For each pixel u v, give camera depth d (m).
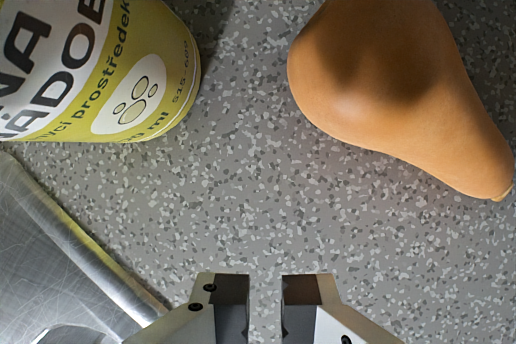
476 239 0.173
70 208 0.195
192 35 0.182
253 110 0.181
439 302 0.177
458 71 0.121
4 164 0.195
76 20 0.073
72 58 0.078
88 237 0.194
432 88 0.115
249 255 0.186
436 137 0.127
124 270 0.194
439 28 0.113
